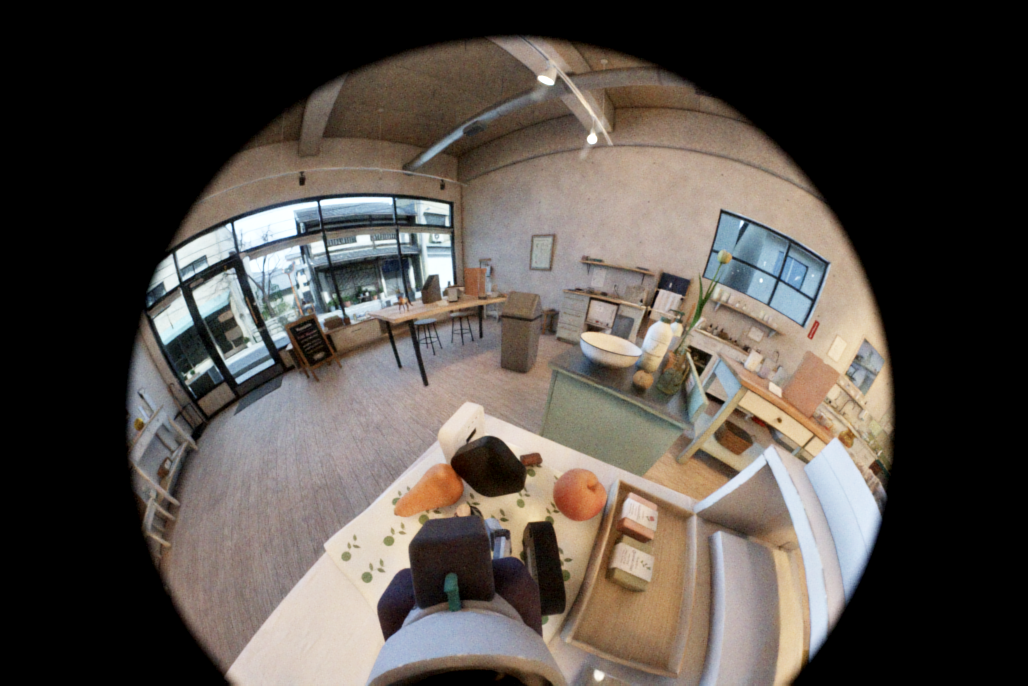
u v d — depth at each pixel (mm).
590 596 185
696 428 1181
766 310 1129
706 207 991
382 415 1484
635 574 180
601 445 622
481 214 2890
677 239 1478
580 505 229
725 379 920
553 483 321
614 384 483
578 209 1983
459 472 275
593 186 1640
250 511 664
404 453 1202
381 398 1670
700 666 83
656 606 162
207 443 922
